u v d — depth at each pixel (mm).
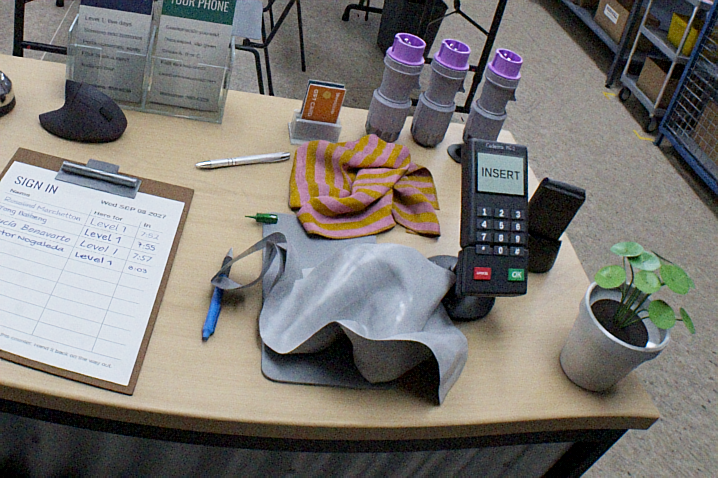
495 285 608
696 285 2048
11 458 669
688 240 2310
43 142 876
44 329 599
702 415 1534
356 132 1001
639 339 540
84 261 689
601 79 3796
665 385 1617
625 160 2895
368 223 796
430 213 802
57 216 746
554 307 683
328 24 3885
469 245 629
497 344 631
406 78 923
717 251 2252
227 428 544
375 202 826
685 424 1502
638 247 547
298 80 3211
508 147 672
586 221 2407
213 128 962
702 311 1920
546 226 718
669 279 502
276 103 1049
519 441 574
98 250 707
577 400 551
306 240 763
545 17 4709
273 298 638
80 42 960
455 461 607
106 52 963
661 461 1396
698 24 3207
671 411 1535
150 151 892
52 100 970
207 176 859
